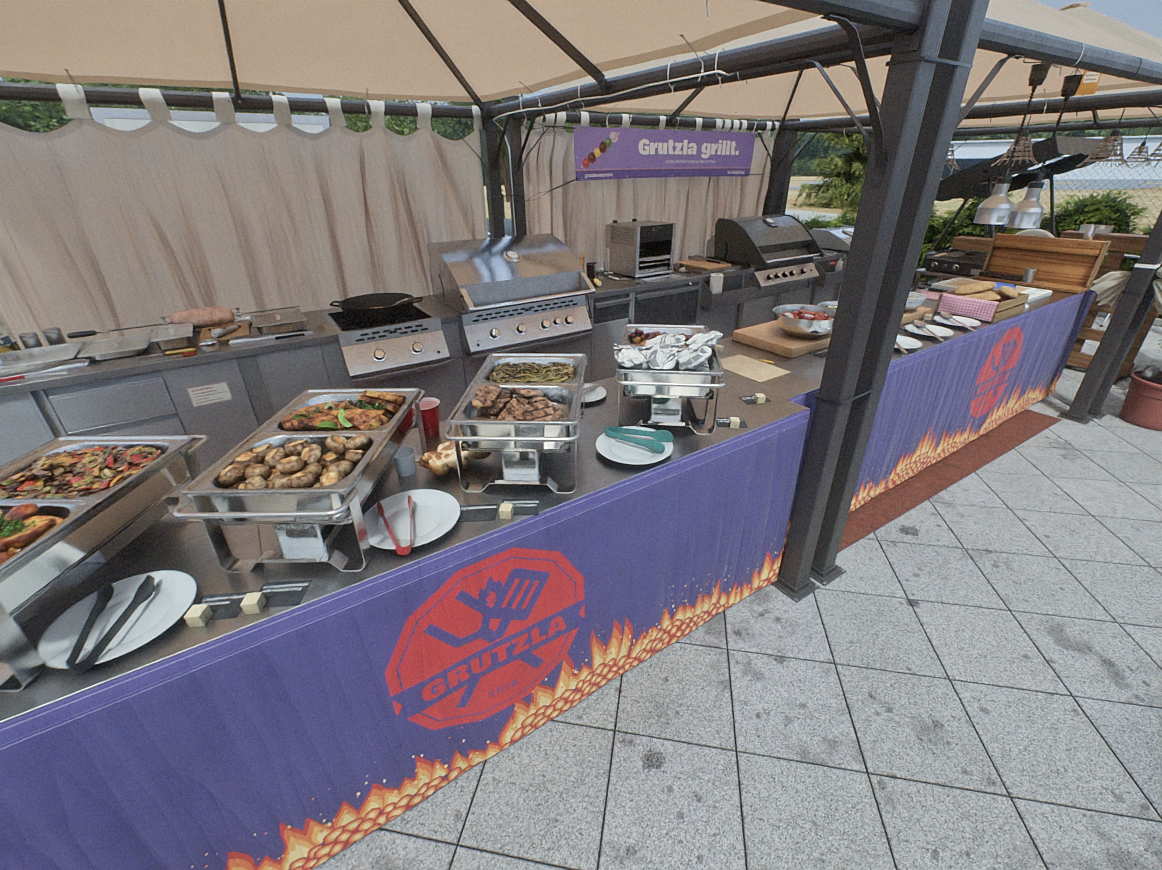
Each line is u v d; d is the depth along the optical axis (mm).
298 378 2835
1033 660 1947
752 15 1653
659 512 1643
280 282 3321
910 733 1702
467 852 1418
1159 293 3328
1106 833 1442
